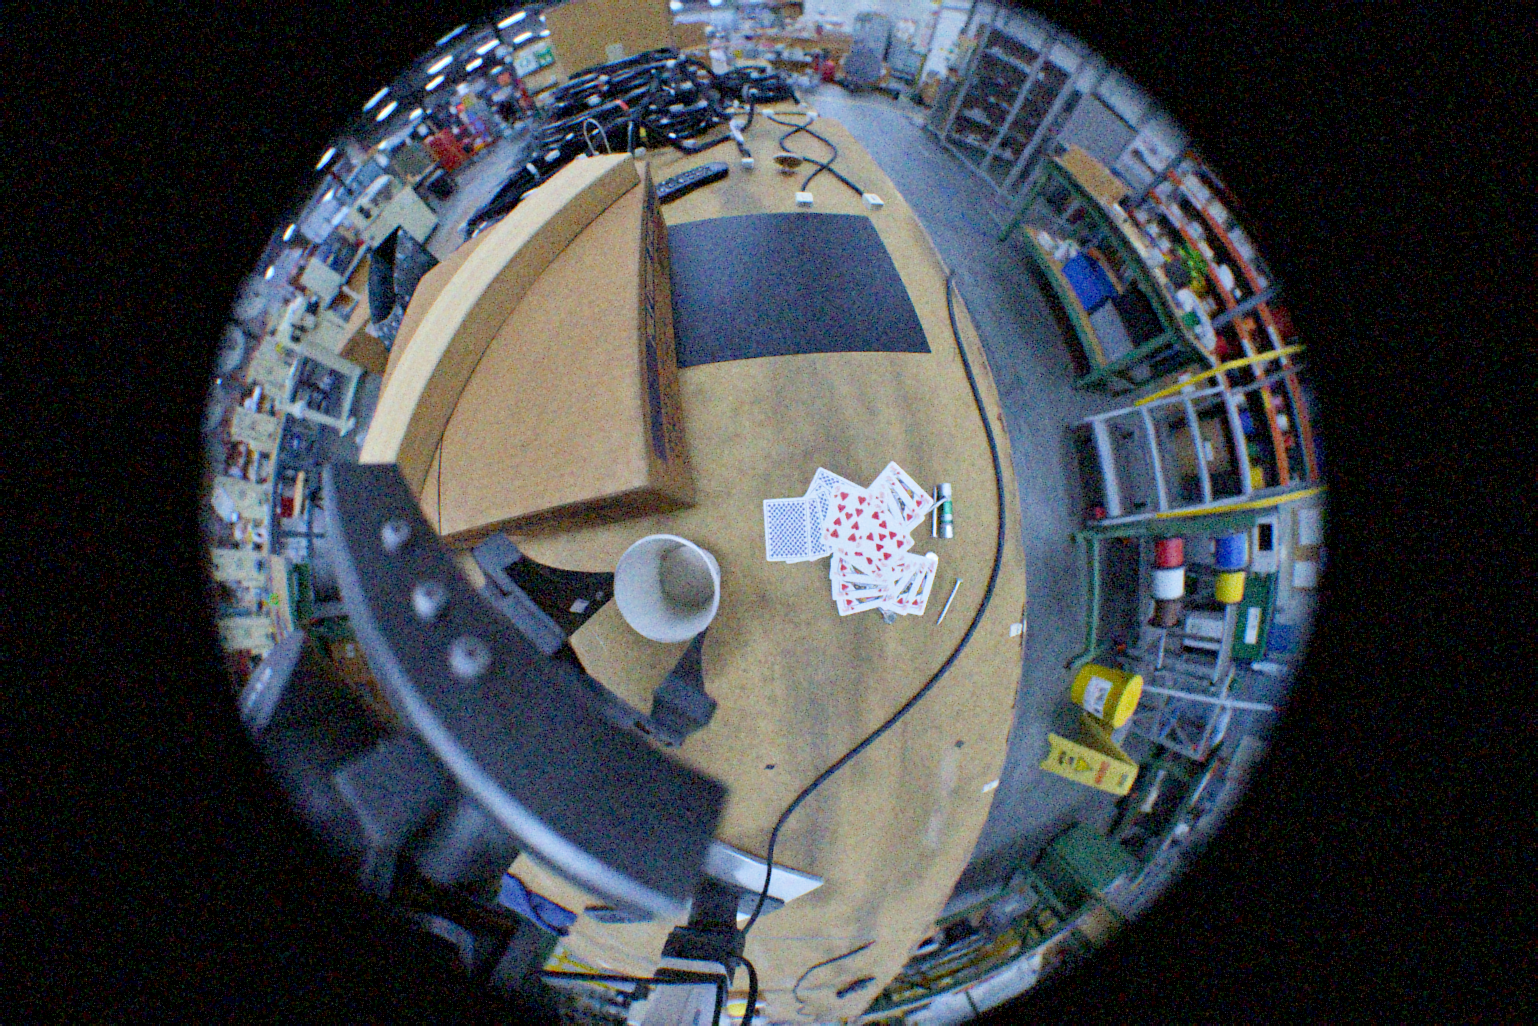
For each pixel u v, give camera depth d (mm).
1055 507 1153
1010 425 1200
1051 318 1302
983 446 278
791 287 297
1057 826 840
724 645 257
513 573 98
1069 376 1248
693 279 299
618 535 268
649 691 250
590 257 176
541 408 161
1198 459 502
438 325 133
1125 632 1053
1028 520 1146
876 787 235
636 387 162
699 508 271
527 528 198
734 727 246
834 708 249
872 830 225
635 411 160
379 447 122
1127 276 1163
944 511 260
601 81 173
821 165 326
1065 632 1075
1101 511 992
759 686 252
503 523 160
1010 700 244
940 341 293
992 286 1313
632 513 232
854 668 252
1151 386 1282
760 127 371
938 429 280
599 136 226
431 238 1560
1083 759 713
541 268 172
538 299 172
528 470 156
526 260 154
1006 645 253
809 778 238
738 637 258
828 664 254
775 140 358
